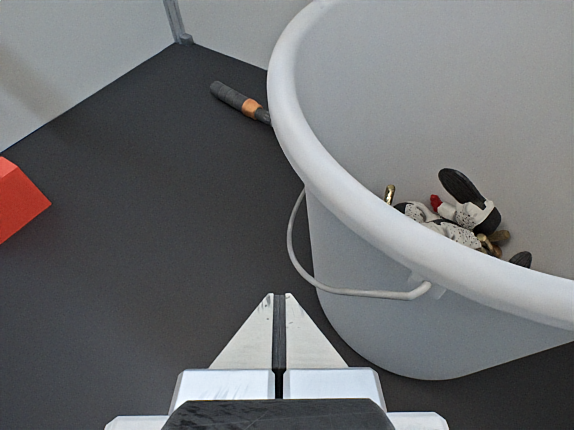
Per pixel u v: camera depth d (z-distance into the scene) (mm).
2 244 463
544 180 351
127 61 679
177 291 422
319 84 277
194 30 722
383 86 343
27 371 372
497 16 300
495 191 403
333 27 263
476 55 326
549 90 315
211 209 492
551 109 321
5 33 501
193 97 640
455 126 382
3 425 343
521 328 178
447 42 321
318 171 157
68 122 604
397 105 366
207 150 560
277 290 421
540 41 299
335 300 307
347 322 316
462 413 344
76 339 390
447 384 359
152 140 575
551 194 347
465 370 291
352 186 150
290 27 228
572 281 125
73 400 355
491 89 343
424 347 251
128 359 377
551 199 348
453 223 377
